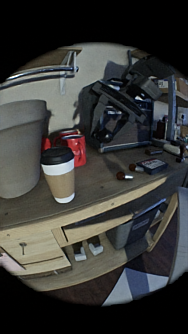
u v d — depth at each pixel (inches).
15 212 8.48
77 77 23.48
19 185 9.69
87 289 24.70
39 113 8.37
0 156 7.09
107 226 13.93
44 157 7.57
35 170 11.04
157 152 19.41
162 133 29.29
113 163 16.49
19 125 6.96
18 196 10.41
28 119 7.40
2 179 8.25
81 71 22.97
